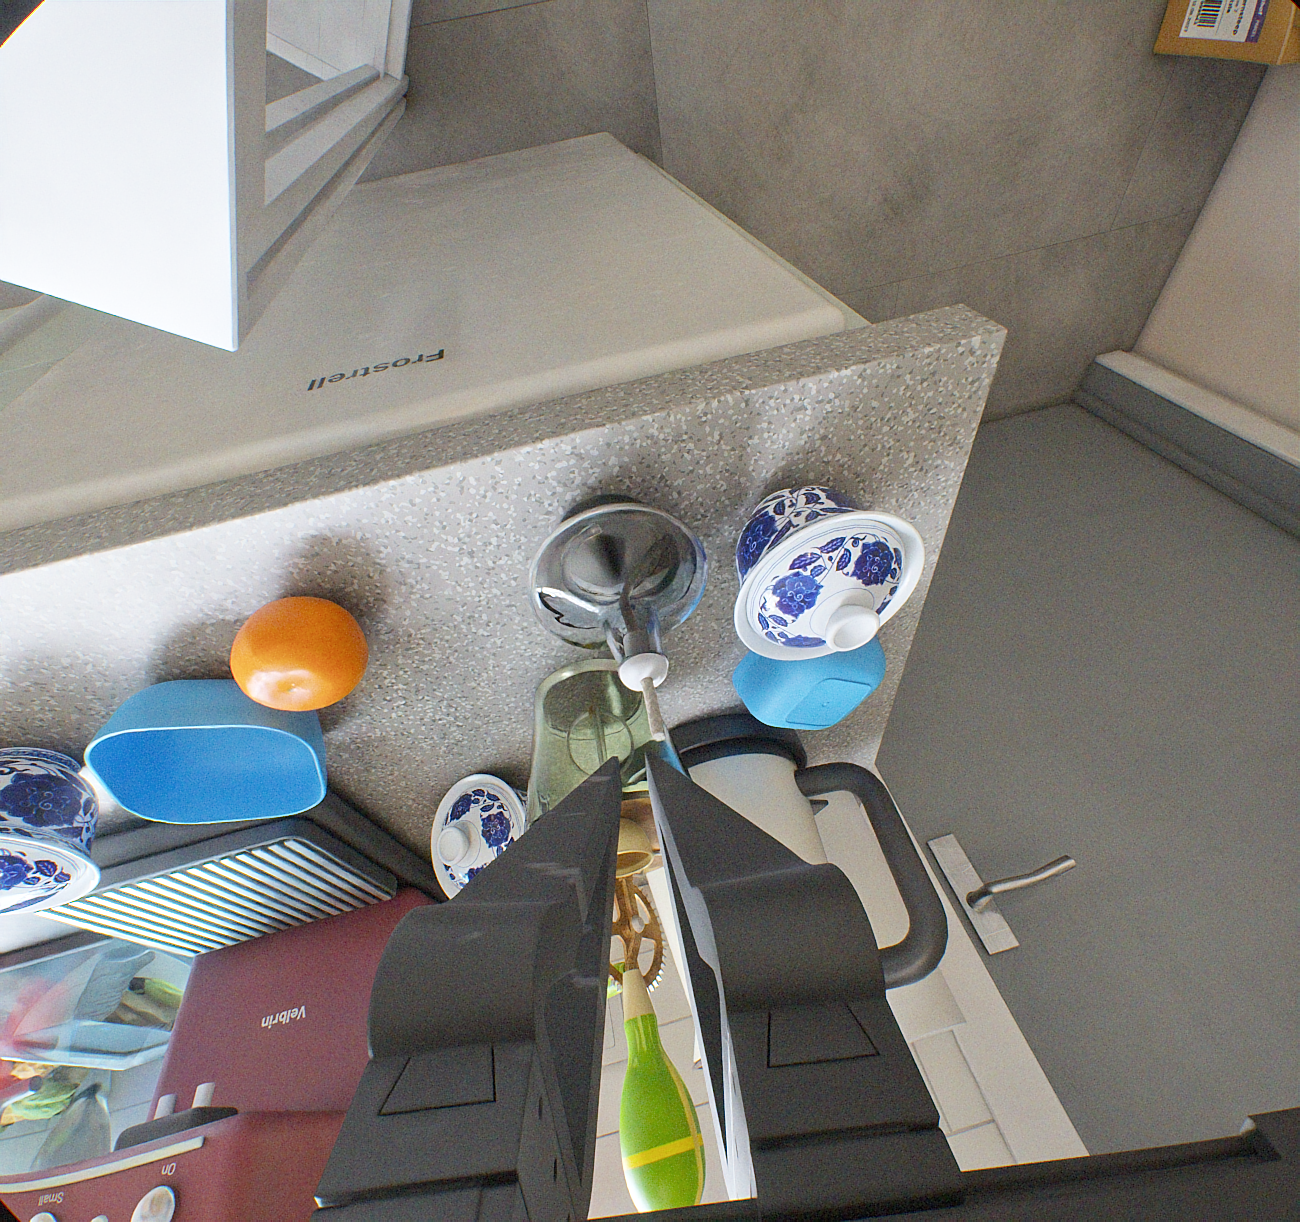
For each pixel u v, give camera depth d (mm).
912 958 366
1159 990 664
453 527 283
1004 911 736
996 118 990
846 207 1034
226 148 176
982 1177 54
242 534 259
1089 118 1024
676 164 930
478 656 353
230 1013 433
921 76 924
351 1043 410
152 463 300
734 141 926
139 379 389
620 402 276
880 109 942
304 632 256
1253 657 929
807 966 67
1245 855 744
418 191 719
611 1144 556
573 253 452
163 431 326
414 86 798
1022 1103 535
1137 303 1320
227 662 310
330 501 258
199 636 293
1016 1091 541
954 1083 554
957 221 1096
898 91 930
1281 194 1065
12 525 294
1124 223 1177
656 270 398
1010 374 1379
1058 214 1132
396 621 317
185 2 155
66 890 323
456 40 777
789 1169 53
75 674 293
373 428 303
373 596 301
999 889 698
